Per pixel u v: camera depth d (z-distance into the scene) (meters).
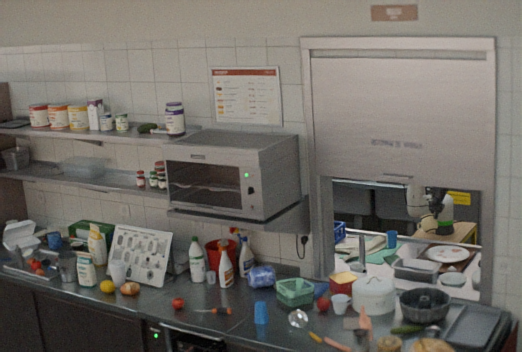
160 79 4.159
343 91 3.521
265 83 3.774
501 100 3.130
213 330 3.434
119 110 4.404
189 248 4.397
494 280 3.377
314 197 3.771
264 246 4.079
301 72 3.646
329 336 3.296
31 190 5.103
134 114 4.344
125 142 4.449
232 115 3.945
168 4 3.984
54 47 4.576
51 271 4.286
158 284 3.977
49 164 4.905
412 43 3.236
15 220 4.950
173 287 3.962
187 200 3.802
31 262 4.385
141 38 4.157
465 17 3.116
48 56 4.630
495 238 3.320
